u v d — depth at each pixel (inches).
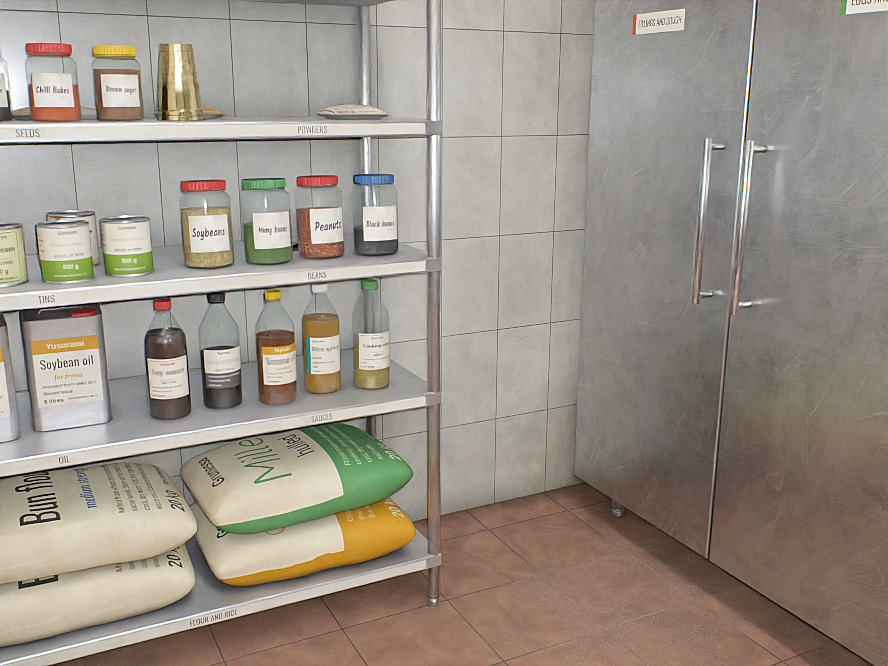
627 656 84.27
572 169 109.86
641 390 98.01
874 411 71.58
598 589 95.78
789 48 75.09
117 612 78.20
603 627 88.89
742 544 86.64
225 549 83.94
